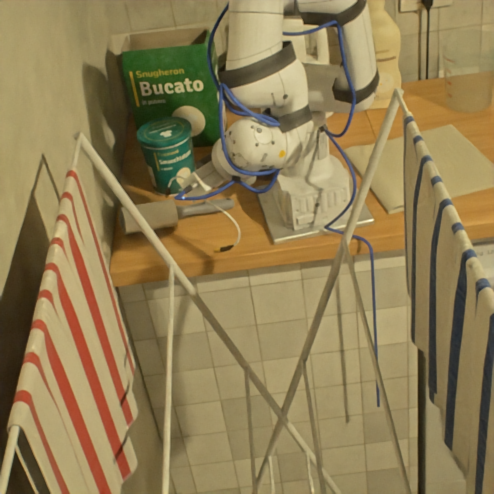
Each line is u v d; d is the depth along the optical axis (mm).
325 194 1476
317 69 1388
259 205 1610
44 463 738
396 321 1649
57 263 876
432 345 992
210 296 1583
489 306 737
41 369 767
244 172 1242
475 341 778
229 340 1336
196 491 1933
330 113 1849
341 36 1241
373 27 1748
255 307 1606
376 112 1849
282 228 1520
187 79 1722
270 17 1173
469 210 1513
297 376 1390
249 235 1535
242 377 1718
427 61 1931
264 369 1708
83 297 930
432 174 915
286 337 1658
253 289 1579
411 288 1064
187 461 1868
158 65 1706
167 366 1060
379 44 1763
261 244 1508
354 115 1850
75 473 822
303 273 1563
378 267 1564
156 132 1632
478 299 761
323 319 1635
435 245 898
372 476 1938
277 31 1188
